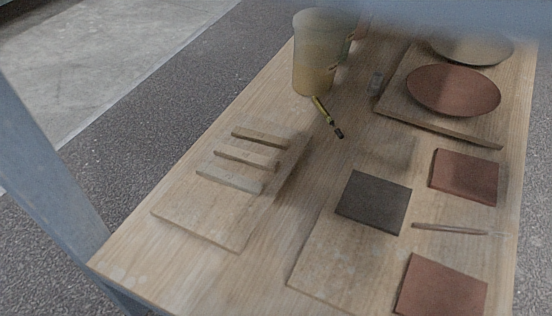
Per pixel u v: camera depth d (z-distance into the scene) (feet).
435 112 2.201
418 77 2.353
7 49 4.760
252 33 4.989
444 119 2.159
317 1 0.253
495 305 1.440
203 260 1.671
